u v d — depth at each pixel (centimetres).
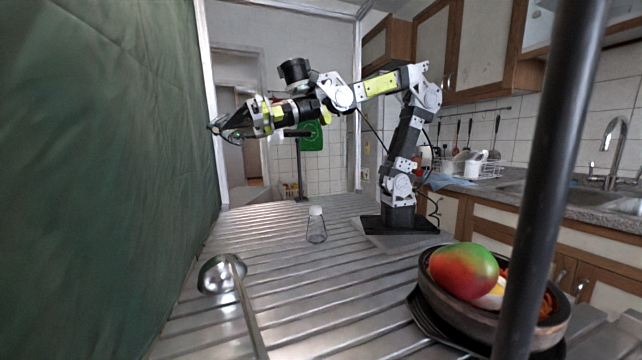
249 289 38.5
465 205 115.3
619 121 87.5
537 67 116.0
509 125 139.6
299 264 46.8
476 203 110.0
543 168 10.7
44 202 16.6
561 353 24.3
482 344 24.8
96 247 21.3
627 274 65.6
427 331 28.4
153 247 30.7
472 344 26.4
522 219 11.9
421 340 27.8
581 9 9.0
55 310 16.4
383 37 171.3
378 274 41.7
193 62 64.1
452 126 178.8
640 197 84.9
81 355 18.3
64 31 19.3
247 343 28.1
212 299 36.2
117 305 23.3
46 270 16.1
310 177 230.0
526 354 12.8
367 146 195.6
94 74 22.4
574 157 10.1
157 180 34.4
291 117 44.7
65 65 19.2
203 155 66.7
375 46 182.5
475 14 124.5
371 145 189.1
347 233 60.5
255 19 181.6
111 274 22.8
